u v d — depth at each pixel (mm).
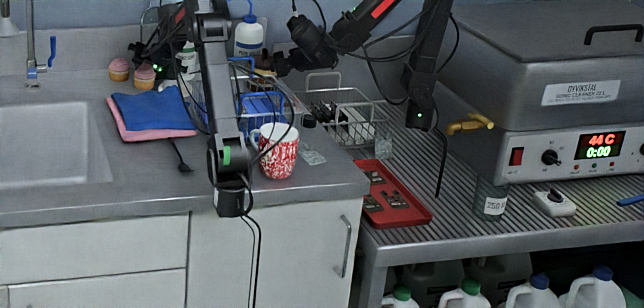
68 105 1989
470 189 1913
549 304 1954
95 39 2147
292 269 1712
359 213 1683
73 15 2134
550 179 1907
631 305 2213
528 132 1848
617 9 2065
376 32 2291
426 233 1743
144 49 1798
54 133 2011
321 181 1638
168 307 1701
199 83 2096
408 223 1760
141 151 1758
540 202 1819
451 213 1814
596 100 1838
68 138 2022
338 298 1762
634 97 1852
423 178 1957
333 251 1710
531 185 1924
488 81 1889
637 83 1838
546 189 1907
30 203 1566
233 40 2209
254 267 1695
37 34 2117
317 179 1645
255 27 2069
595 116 1856
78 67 2170
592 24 1961
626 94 1845
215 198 1526
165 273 1666
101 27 2143
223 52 1567
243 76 1917
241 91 2048
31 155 2023
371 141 2084
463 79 1989
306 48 1790
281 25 2237
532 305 1960
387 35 1745
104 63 2177
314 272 1724
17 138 2001
